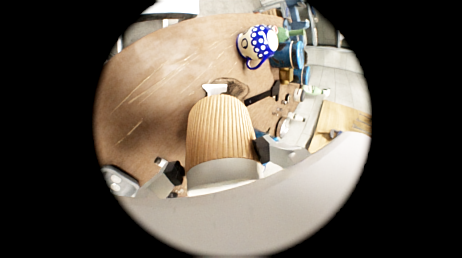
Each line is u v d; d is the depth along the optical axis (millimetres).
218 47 193
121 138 119
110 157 104
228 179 57
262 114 406
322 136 505
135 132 137
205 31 160
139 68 113
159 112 161
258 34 163
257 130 328
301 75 396
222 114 104
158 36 111
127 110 119
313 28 743
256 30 162
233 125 94
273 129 545
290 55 255
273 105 452
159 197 54
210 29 164
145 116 144
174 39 131
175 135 196
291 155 52
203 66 189
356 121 425
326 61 1121
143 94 132
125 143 126
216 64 206
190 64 170
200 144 81
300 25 277
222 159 68
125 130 123
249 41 180
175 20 605
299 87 708
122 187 122
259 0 1043
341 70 960
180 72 163
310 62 1362
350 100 579
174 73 157
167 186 64
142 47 102
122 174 112
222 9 817
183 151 219
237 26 199
